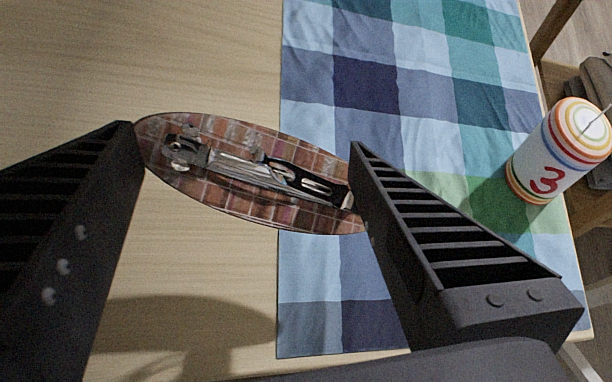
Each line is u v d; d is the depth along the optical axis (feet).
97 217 0.300
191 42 0.791
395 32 1.003
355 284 0.756
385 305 0.766
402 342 0.755
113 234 0.329
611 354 4.001
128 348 0.597
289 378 0.190
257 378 2.770
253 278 0.694
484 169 0.967
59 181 0.289
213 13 0.830
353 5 0.979
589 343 3.941
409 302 0.345
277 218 0.530
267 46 0.854
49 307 0.225
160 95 0.735
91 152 0.334
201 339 0.636
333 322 0.719
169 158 0.455
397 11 1.029
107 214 0.320
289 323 0.689
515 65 1.136
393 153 0.883
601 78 3.268
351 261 0.768
